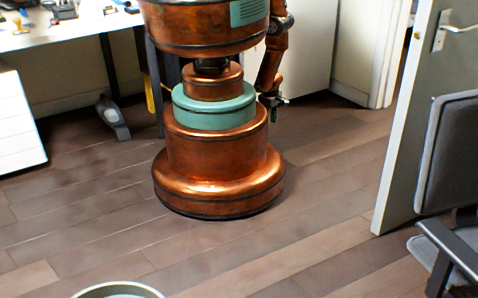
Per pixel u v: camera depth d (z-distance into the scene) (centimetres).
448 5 155.8
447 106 131.2
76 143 279.8
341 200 238.4
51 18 223.0
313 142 278.6
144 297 170.2
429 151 139.2
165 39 181.3
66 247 215.2
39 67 286.0
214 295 193.8
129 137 281.2
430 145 138.0
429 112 137.1
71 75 298.2
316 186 247.2
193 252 212.2
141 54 280.0
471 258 123.8
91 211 233.7
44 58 284.5
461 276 144.8
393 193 203.9
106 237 219.8
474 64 182.4
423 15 154.9
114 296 171.1
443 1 153.4
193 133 205.9
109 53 293.4
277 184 229.0
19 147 244.7
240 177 221.7
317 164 261.8
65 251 213.4
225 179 220.0
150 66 254.0
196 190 217.9
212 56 183.2
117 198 241.1
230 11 172.2
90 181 252.1
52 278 201.4
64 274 203.0
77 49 291.1
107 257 210.3
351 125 292.4
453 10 158.5
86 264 207.2
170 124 211.6
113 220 228.6
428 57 165.3
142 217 230.1
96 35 292.1
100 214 232.0
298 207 234.7
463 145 139.9
